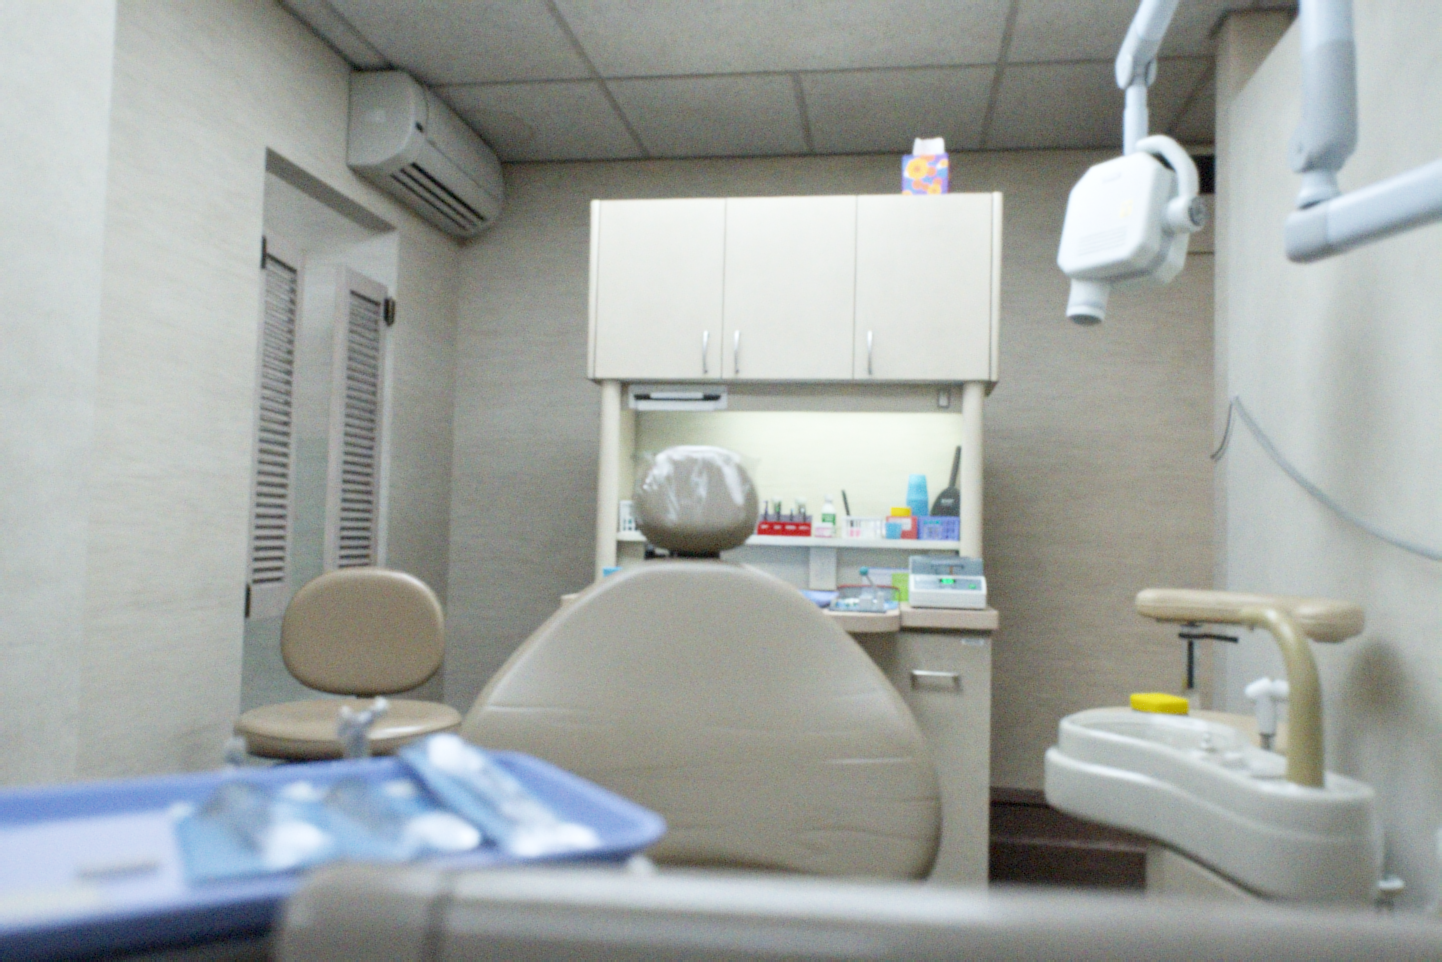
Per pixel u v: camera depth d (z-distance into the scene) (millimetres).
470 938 412
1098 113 3651
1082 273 2219
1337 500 2165
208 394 2749
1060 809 1533
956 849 2622
